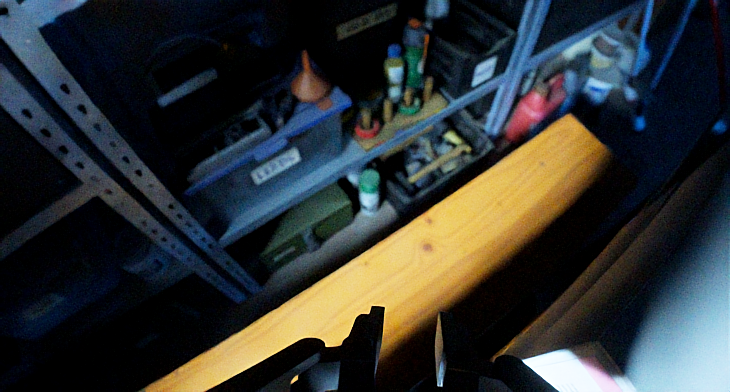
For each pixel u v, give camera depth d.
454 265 0.715
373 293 0.696
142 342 0.991
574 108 1.456
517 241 0.732
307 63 0.679
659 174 1.273
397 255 0.732
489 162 1.332
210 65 0.857
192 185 0.646
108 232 0.852
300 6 0.833
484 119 1.436
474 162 1.229
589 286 0.258
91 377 0.947
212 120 0.718
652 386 0.111
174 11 0.726
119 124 0.823
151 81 0.794
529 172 0.814
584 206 0.763
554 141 0.856
